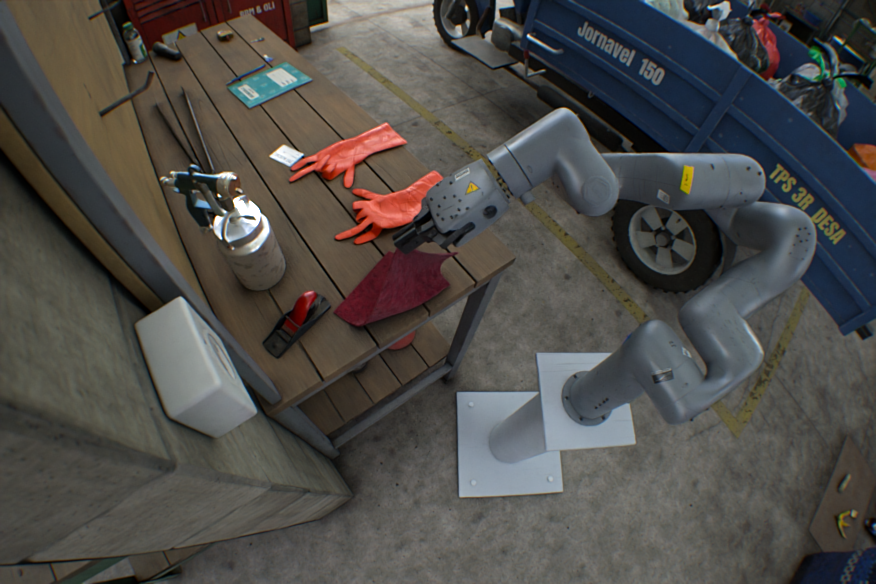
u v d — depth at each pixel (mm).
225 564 1095
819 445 1384
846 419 1452
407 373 1276
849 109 1253
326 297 714
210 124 943
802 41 4976
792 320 1735
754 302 496
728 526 1220
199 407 239
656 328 557
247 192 827
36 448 104
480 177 521
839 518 1174
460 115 2269
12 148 136
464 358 1526
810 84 827
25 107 129
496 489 1283
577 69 1399
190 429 258
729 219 571
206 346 258
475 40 2239
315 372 645
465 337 1101
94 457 134
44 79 144
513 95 2436
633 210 1594
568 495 1290
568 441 768
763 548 1164
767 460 1355
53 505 135
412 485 1286
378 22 2890
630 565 1163
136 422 181
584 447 763
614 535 1219
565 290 1709
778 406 1483
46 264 159
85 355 162
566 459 1355
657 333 551
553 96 2012
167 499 224
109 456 142
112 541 219
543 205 1949
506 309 1643
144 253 249
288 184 844
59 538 166
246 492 335
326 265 747
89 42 448
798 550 1143
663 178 502
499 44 2169
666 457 1365
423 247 782
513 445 1121
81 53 358
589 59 1316
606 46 1233
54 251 174
